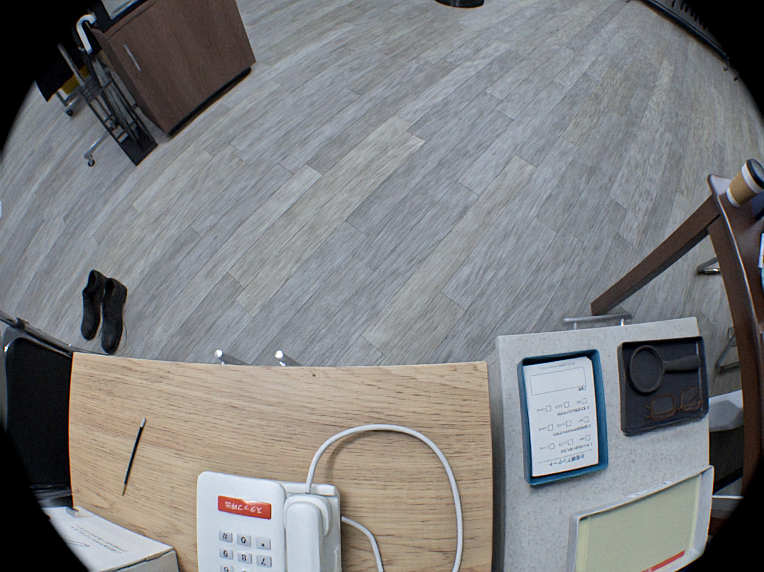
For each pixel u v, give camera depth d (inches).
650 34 76.07
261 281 48.71
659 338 19.32
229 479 13.19
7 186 67.55
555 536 15.67
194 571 12.14
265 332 46.13
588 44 69.12
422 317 45.99
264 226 51.81
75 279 51.02
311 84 63.26
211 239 51.62
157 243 52.15
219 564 11.11
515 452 17.75
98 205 56.89
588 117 58.25
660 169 53.77
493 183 52.75
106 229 54.36
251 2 83.95
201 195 54.88
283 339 45.72
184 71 52.01
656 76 65.76
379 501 13.70
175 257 50.94
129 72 42.25
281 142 57.75
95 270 47.03
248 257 50.13
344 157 55.62
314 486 13.02
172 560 11.82
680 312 43.97
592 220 50.02
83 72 71.15
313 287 48.05
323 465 14.34
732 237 17.45
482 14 73.00
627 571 13.47
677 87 64.77
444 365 15.70
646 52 70.45
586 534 14.99
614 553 14.18
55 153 67.39
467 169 53.86
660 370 18.09
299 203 52.89
